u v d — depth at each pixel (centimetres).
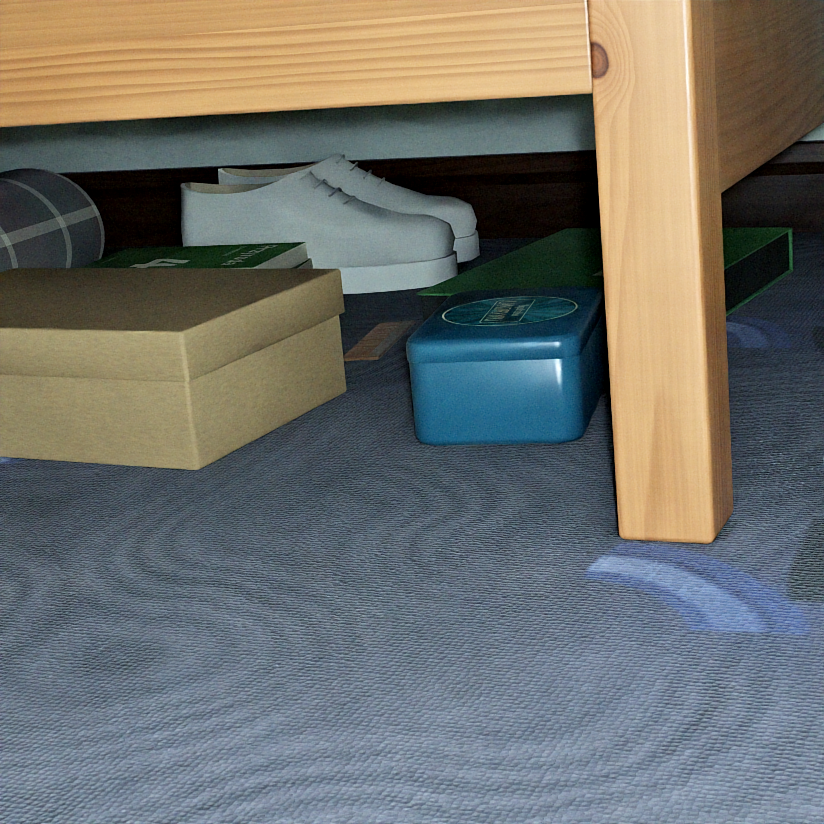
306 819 59.1
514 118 177.7
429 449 103.3
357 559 85.0
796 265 150.5
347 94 84.1
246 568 85.2
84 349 104.3
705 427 80.7
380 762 62.9
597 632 73.1
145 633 77.7
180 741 66.2
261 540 89.3
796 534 82.8
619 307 80.7
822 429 100.0
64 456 107.9
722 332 82.9
